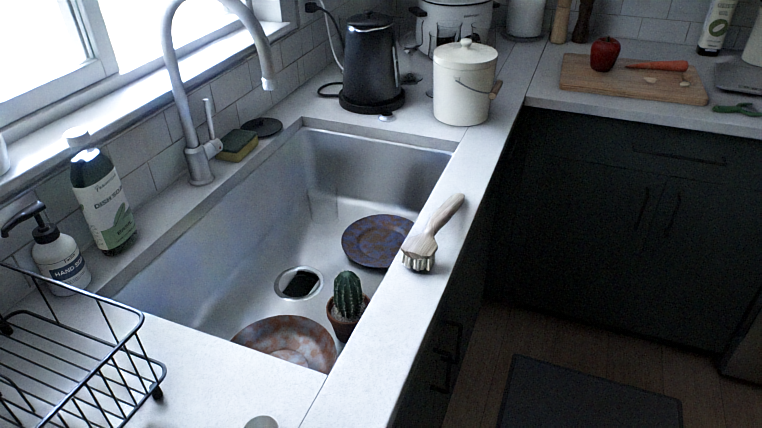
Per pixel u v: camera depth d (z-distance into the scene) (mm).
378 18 1249
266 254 1238
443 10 1522
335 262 1212
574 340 1856
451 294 1129
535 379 1720
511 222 1695
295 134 1315
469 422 1605
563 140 1470
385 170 1319
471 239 1256
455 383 1599
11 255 781
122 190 873
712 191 1389
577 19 1816
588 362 1777
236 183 1120
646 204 1482
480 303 1826
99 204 825
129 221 896
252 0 1353
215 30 1248
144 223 965
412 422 1001
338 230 1309
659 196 1454
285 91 1430
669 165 1394
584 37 1734
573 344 1842
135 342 733
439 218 892
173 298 994
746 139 1283
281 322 1017
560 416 1607
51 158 797
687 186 1407
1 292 777
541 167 1544
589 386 1692
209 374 687
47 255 763
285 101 1403
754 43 1539
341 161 1357
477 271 1520
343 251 1243
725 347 1669
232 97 1214
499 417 1613
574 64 1533
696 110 1311
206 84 1119
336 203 1405
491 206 1512
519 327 1912
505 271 1847
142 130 976
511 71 1549
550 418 1602
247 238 1198
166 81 1038
